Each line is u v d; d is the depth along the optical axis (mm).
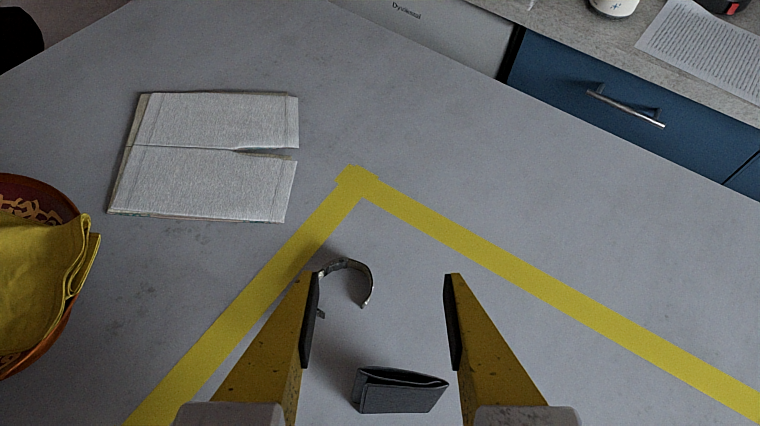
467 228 671
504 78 1179
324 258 623
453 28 1041
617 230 693
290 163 694
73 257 488
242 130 720
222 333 557
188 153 687
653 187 746
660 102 891
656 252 679
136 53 802
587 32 864
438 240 655
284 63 824
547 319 606
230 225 637
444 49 1091
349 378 542
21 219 527
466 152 750
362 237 646
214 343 549
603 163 764
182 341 548
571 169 751
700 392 572
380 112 780
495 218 685
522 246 663
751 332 623
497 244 661
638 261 667
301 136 736
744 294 654
